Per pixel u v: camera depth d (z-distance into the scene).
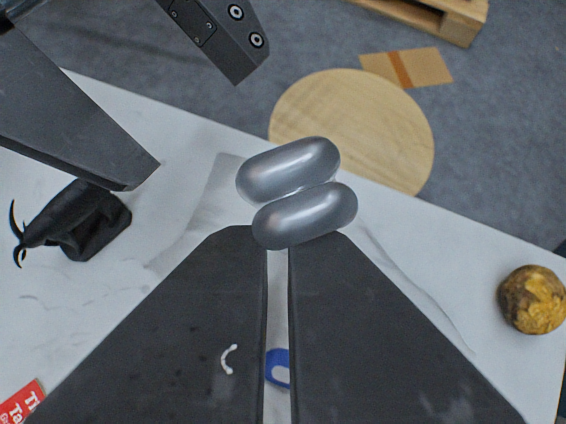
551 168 1.220
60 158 0.113
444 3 1.262
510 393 0.282
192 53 1.288
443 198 1.153
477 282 0.313
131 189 0.141
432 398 0.051
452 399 0.051
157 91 1.225
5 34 0.105
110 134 0.122
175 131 0.345
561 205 1.173
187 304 0.069
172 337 0.061
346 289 0.074
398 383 0.054
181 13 0.156
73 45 1.277
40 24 1.307
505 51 1.395
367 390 0.053
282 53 1.309
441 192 1.159
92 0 1.359
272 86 1.257
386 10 1.391
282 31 1.346
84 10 1.339
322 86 0.700
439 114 1.262
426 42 1.376
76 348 0.276
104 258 0.301
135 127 0.344
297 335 0.062
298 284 0.075
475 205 1.152
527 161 1.222
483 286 0.312
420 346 0.060
